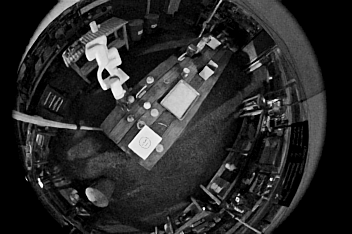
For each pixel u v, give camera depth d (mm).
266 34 1234
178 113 1012
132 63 1989
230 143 2108
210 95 2227
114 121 876
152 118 958
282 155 735
